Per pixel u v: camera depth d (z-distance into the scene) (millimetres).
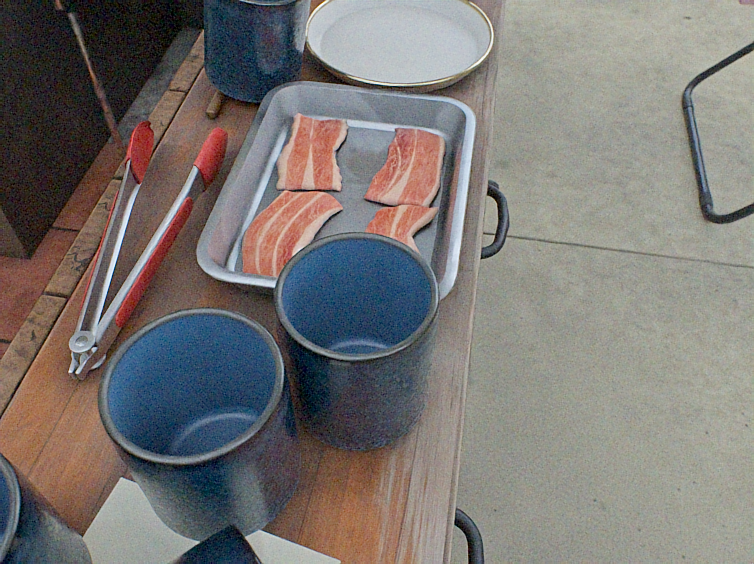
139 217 489
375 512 357
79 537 326
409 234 467
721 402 1225
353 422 343
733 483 1129
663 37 1983
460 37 636
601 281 1399
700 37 1985
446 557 344
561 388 1239
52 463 371
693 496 1114
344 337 413
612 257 1441
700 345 1302
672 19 2046
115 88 1656
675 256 1447
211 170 495
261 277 416
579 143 1676
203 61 616
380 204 495
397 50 621
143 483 294
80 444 379
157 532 348
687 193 1568
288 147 524
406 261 347
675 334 1318
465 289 452
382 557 342
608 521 1086
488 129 558
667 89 1822
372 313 396
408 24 649
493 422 1194
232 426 378
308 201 488
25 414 390
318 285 366
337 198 498
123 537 347
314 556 342
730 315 1349
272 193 501
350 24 648
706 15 2063
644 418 1203
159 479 280
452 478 369
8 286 1366
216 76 549
